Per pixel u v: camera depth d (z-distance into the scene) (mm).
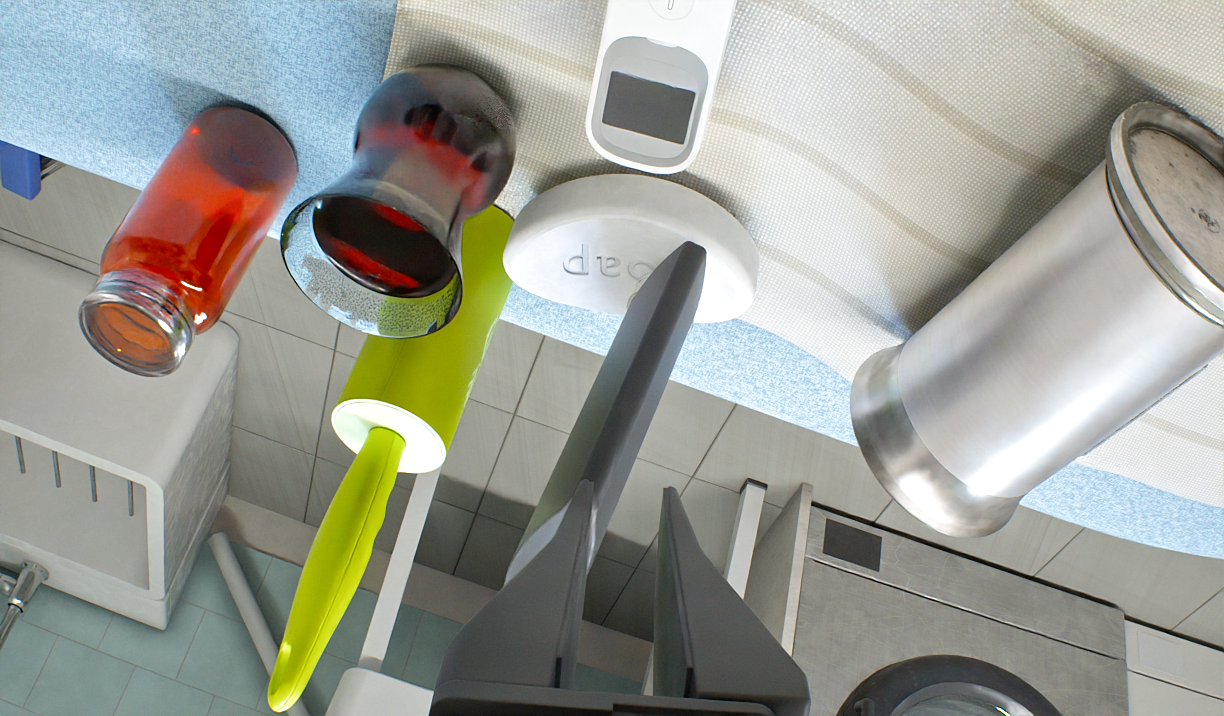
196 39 462
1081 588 2050
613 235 453
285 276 1879
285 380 2065
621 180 457
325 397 2079
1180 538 557
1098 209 372
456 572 2390
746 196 465
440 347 447
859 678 1818
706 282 456
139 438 1803
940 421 430
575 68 438
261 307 1943
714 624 238
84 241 1915
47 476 2102
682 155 396
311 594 396
